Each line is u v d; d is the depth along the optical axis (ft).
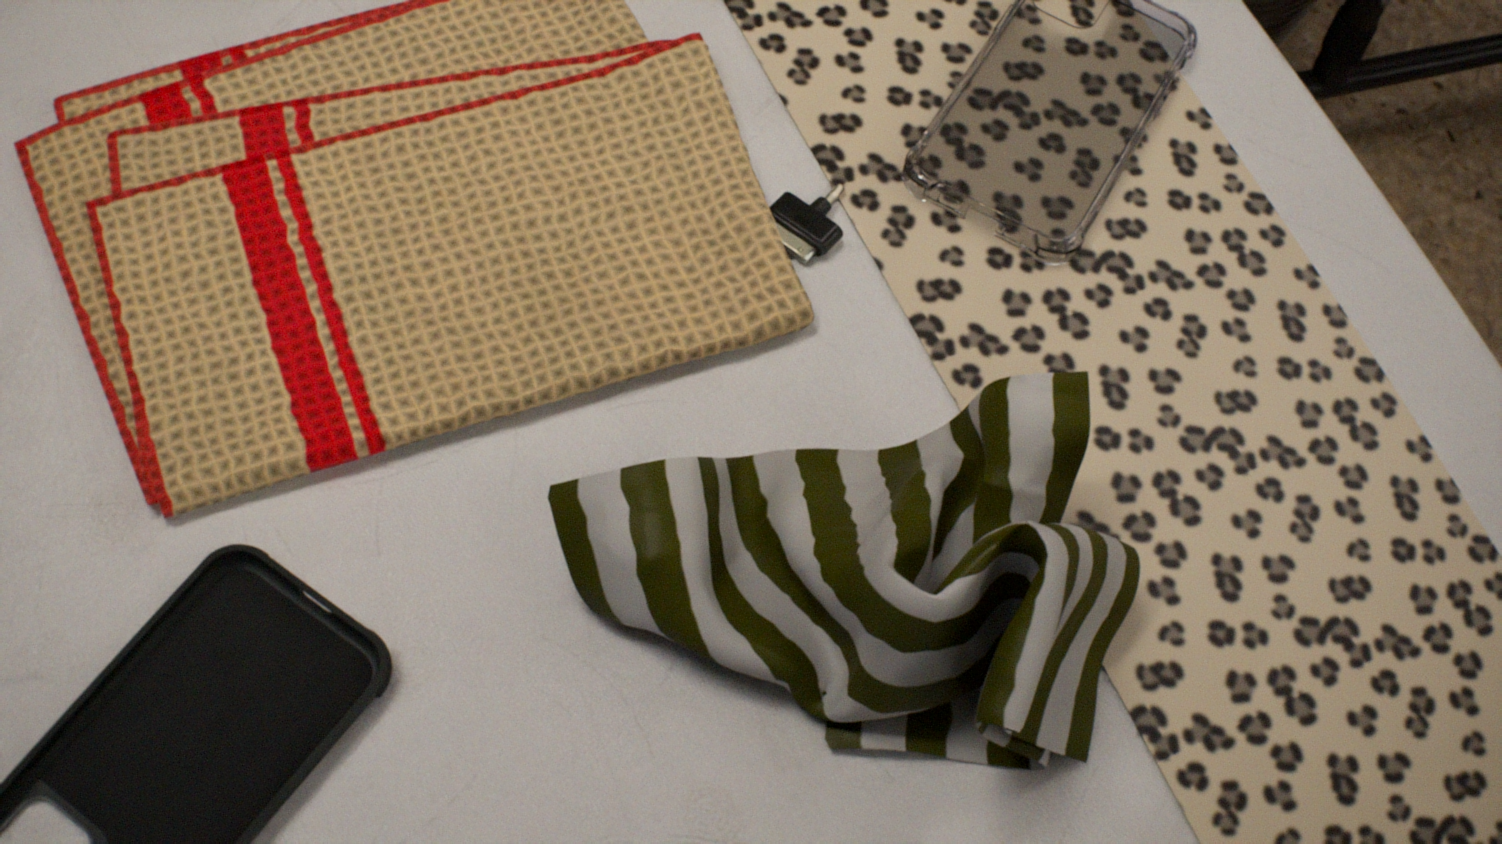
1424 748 2.049
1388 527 2.201
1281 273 2.387
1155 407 2.258
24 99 2.339
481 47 2.429
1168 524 2.174
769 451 2.177
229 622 1.987
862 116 2.449
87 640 1.964
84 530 2.032
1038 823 1.968
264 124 2.320
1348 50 4.817
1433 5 5.593
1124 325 2.317
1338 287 2.390
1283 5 4.756
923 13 2.558
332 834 1.883
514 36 2.444
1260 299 2.361
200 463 2.048
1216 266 2.381
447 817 1.908
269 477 2.060
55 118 2.327
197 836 1.856
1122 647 2.084
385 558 2.056
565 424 2.169
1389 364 2.334
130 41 2.405
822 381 2.234
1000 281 2.332
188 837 1.854
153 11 2.436
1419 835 1.991
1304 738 2.043
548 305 2.214
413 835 1.893
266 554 2.006
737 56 2.487
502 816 1.915
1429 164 5.234
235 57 2.393
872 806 1.962
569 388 2.154
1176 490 2.199
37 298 2.183
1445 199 5.171
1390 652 2.111
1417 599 2.152
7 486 2.049
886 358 2.260
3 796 1.841
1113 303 2.333
